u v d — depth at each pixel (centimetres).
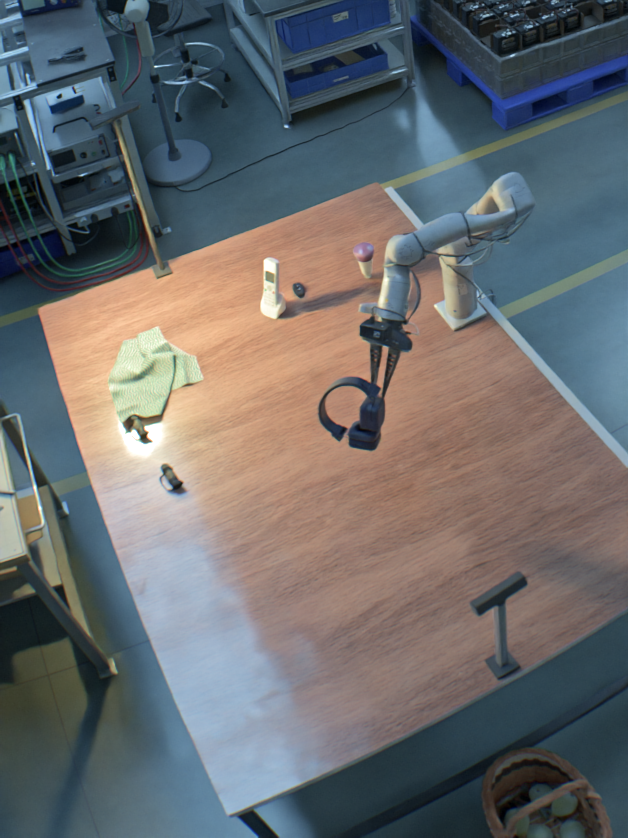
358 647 195.5
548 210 463.5
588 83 537.9
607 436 247.4
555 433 249.2
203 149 513.5
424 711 180.8
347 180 491.1
